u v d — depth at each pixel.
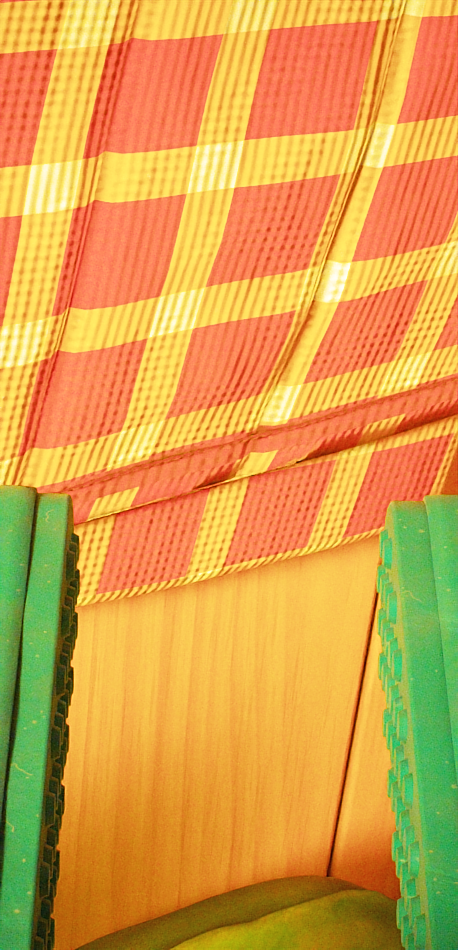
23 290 0.317
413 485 0.397
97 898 0.438
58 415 0.334
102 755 0.415
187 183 0.321
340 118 0.328
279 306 0.343
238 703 0.427
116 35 0.303
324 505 0.388
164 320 0.334
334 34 0.321
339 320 0.352
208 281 0.334
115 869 0.436
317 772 0.453
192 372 0.343
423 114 0.335
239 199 0.327
